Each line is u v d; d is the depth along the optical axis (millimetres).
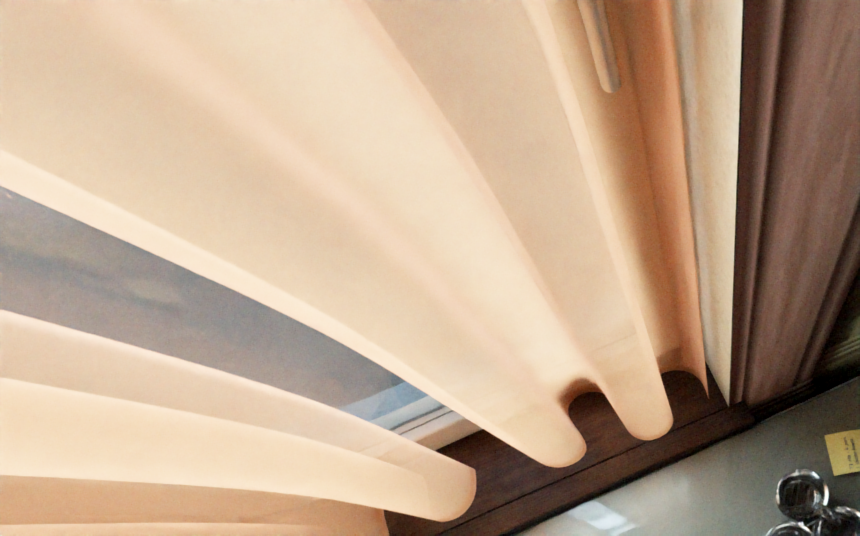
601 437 773
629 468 761
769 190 367
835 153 359
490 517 738
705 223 463
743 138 309
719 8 266
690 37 312
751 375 709
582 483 754
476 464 758
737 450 801
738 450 801
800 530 735
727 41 268
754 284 484
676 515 772
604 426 778
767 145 323
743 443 805
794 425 814
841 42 284
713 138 345
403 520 734
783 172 355
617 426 778
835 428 814
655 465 767
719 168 362
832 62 290
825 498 734
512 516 739
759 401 841
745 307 518
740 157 323
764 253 443
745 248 423
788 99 296
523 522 737
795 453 802
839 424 816
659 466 782
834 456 793
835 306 622
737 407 790
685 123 386
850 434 800
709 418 785
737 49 261
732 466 794
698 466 793
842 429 814
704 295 603
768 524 771
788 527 739
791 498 766
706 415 787
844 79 303
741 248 420
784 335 632
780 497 733
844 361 854
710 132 345
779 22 258
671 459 776
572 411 783
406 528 731
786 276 498
